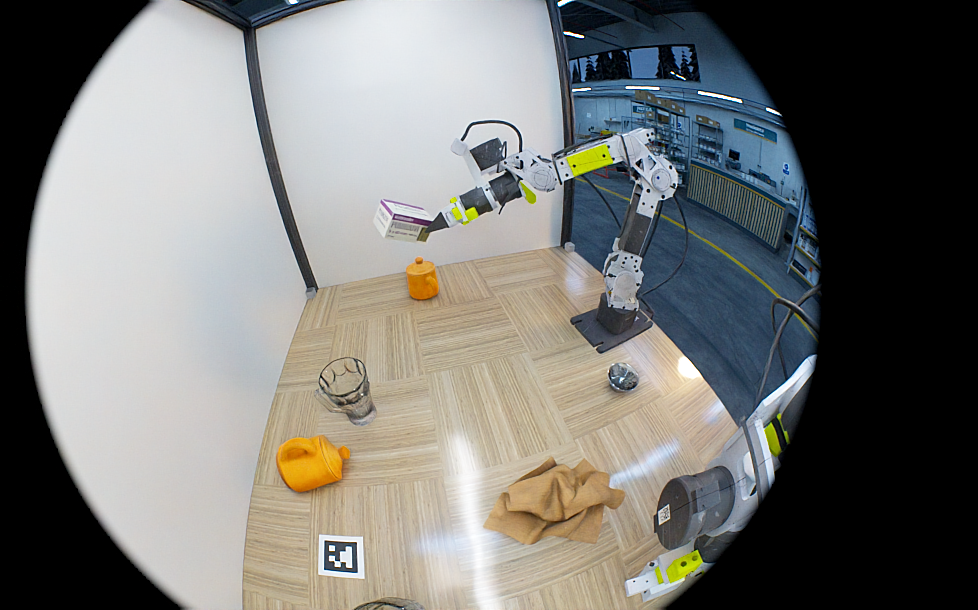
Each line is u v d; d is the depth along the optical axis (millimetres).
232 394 398
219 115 408
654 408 368
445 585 217
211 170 406
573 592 161
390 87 621
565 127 708
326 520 312
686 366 411
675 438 300
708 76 2577
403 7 479
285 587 197
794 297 938
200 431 287
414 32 532
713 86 2614
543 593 175
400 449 422
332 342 682
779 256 1581
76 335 110
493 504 317
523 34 541
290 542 271
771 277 1347
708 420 289
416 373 566
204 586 113
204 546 171
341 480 376
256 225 596
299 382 575
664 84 4355
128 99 147
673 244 2286
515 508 259
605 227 2811
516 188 496
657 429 332
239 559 215
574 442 372
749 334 1016
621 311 507
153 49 147
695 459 246
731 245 2079
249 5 2710
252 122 563
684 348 1195
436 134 711
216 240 428
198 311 356
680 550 83
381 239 868
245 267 529
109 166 153
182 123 294
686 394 359
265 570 216
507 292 760
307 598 187
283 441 443
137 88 156
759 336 947
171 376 263
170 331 281
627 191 4167
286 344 669
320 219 804
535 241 935
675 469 254
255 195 596
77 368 103
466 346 611
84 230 127
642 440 328
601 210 3315
